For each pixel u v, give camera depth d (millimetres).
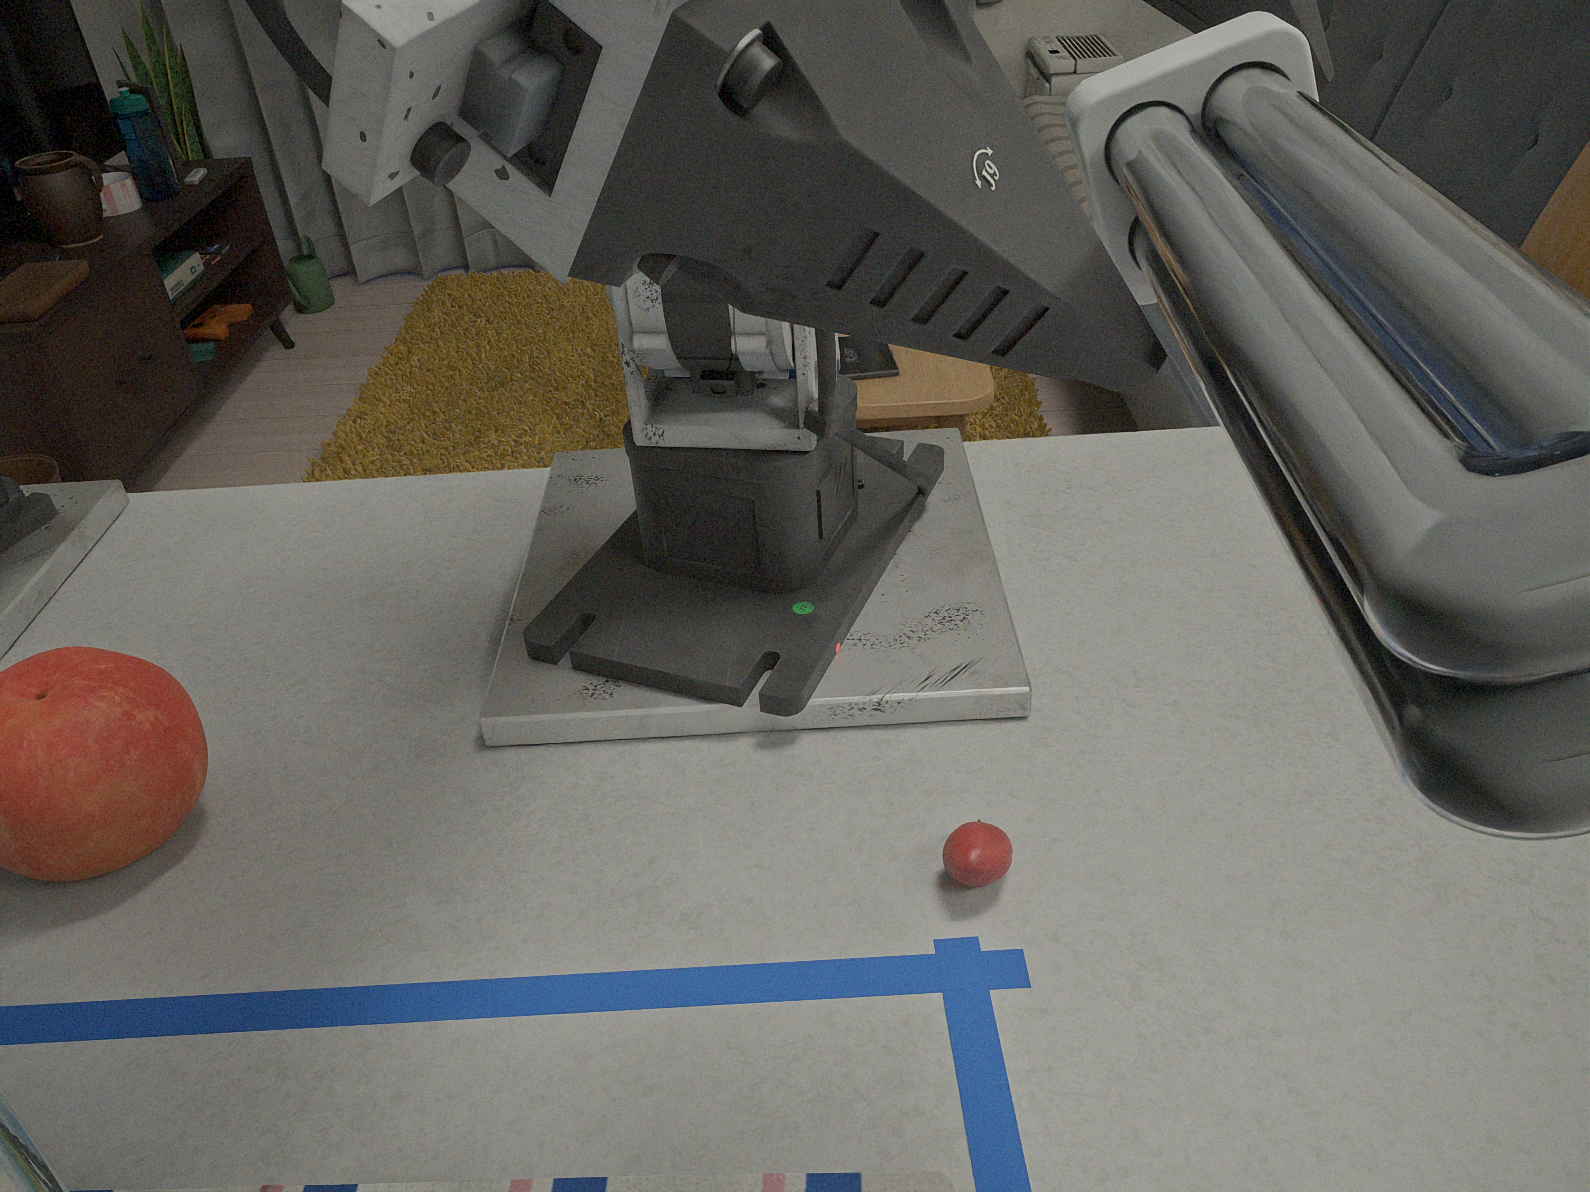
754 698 483
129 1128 363
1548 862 412
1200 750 466
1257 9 202
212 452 2384
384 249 3081
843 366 1609
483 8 111
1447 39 2018
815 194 125
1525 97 1796
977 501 594
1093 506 613
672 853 439
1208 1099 350
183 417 2265
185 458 2370
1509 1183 325
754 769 472
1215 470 634
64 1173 353
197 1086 373
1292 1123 342
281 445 2391
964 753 473
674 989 391
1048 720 485
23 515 619
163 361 2205
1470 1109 343
